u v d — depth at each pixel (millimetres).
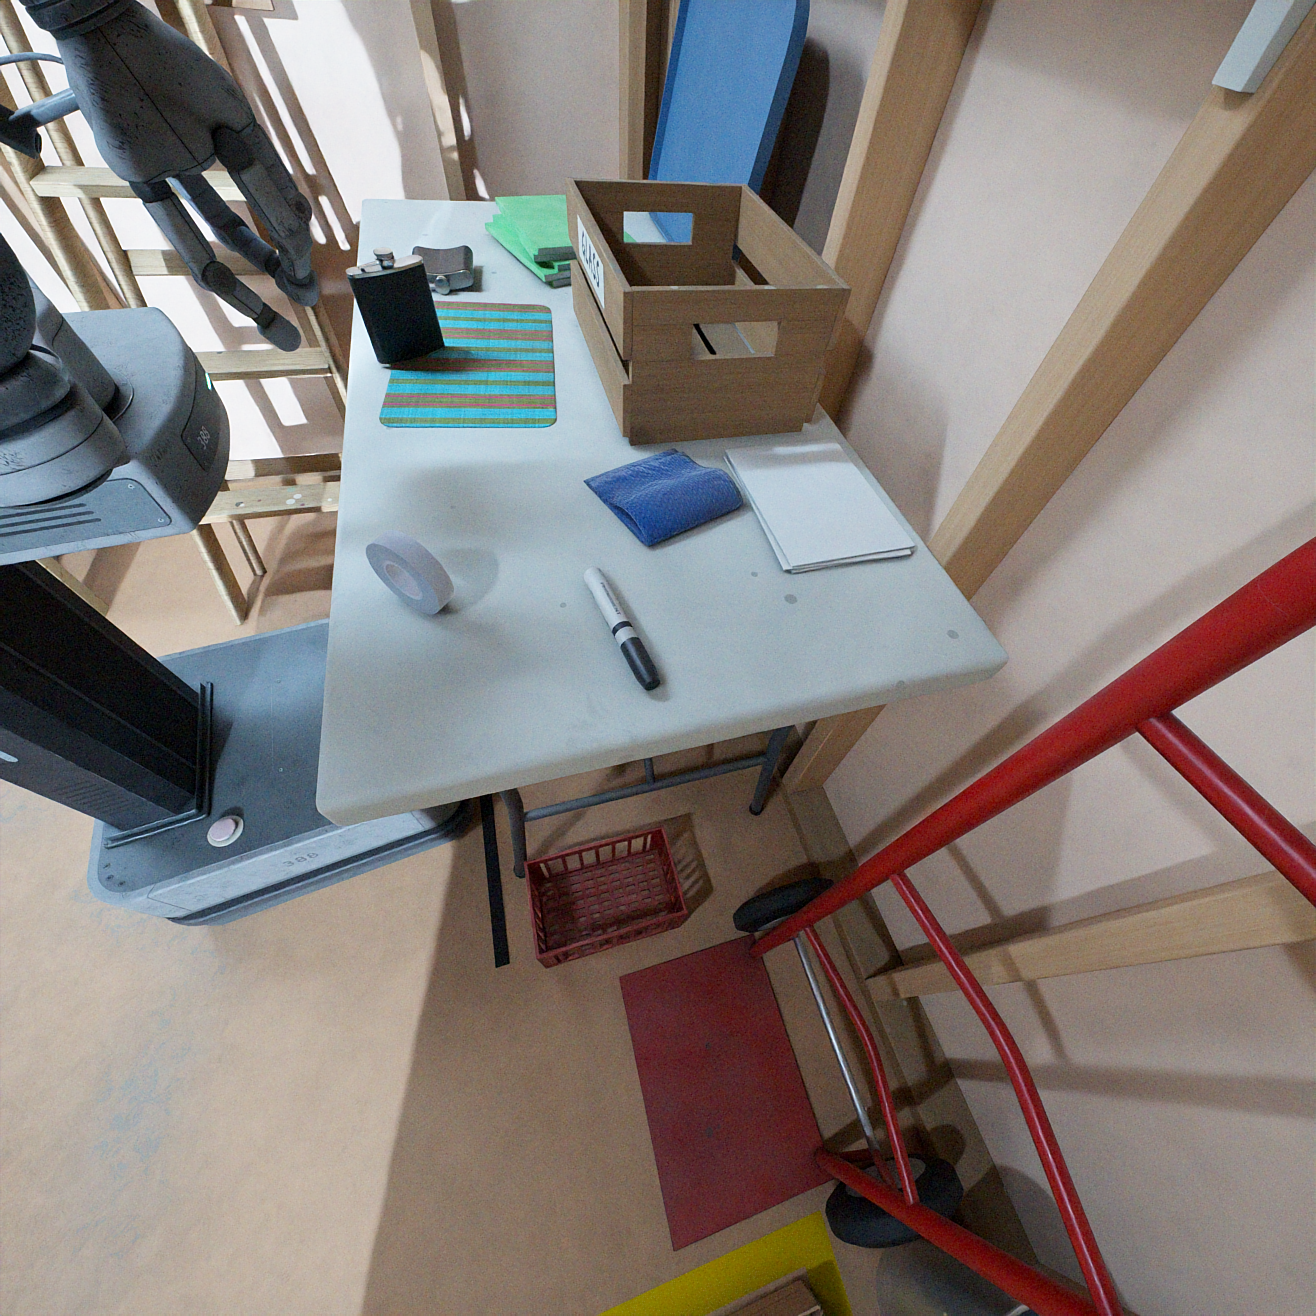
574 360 735
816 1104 900
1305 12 280
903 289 697
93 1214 751
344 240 1247
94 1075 832
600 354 658
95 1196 761
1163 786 503
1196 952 421
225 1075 847
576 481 591
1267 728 421
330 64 1037
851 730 950
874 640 503
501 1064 888
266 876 846
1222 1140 510
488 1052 896
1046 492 543
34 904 950
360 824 840
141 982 903
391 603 472
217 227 435
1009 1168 816
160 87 339
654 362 565
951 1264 689
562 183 1275
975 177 572
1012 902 711
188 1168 785
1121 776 539
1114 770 545
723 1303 762
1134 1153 604
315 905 992
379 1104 846
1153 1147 580
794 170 874
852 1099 824
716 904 1062
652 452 634
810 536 564
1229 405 407
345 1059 872
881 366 763
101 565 1376
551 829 1112
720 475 579
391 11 1008
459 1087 867
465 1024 914
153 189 369
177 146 348
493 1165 819
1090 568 531
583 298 698
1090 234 476
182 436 504
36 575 653
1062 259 503
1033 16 488
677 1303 757
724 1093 890
